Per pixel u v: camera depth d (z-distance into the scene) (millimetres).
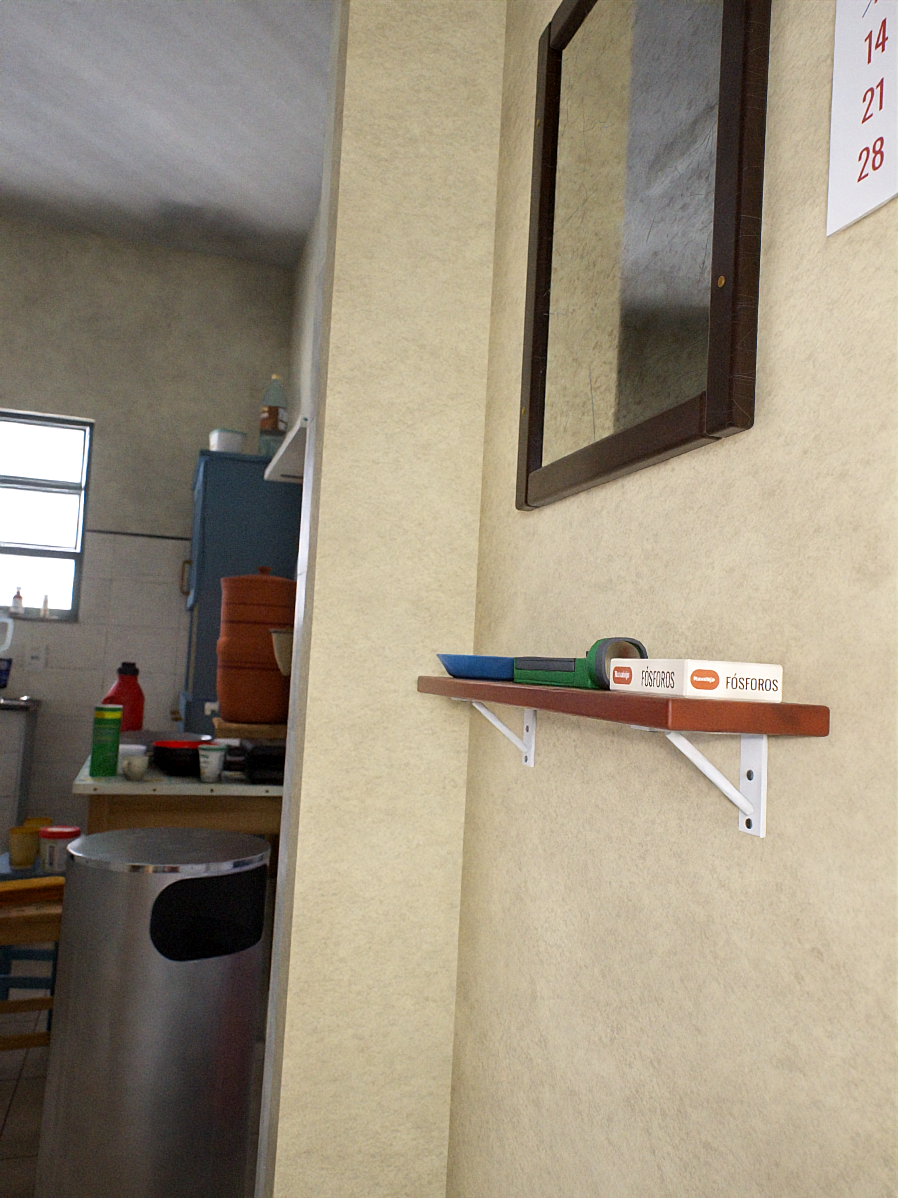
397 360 1170
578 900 849
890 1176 492
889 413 527
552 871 906
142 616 4271
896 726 506
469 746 1163
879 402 535
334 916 1111
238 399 4446
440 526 1174
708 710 530
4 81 3202
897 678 507
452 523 1179
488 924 1058
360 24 1181
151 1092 1700
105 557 4240
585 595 879
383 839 1132
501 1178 973
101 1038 1706
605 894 801
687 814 690
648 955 728
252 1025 1861
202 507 3575
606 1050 781
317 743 1116
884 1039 500
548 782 929
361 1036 1112
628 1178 736
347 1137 1102
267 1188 1120
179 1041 1720
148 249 4369
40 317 4221
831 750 551
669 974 699
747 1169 600
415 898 1139
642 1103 723
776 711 542
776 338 631
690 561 710
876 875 512
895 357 527
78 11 2832
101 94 3235
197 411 4390
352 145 1169
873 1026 508
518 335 1104
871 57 558
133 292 4339
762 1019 595
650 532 771
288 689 3097
